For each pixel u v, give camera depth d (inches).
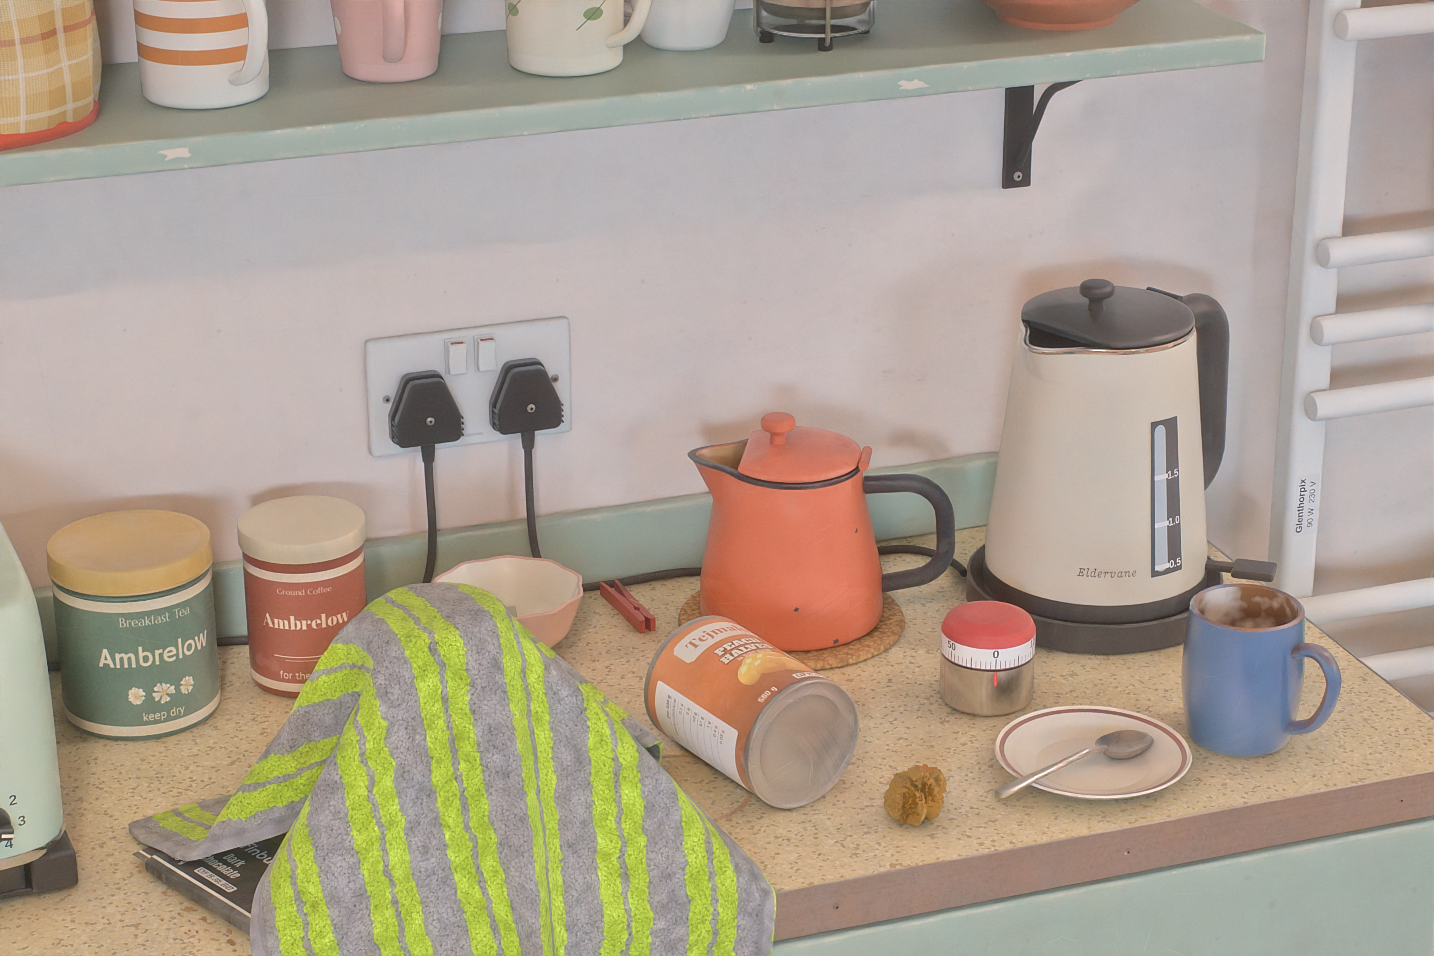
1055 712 79.03
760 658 75.47
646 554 88.10
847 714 75.55
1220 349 87.00
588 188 84.03
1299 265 90.07
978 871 73.26
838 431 89.66
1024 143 87.30
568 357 85.31
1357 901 77.79
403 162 81.88
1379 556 98.37
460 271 83.62
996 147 87.98
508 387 84.03
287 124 72.63
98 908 70.94
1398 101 92.17
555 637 82.21
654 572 88.14
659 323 86.31
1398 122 92.45
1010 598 84.71
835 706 75.19
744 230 86.16
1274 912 76.96
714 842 71.00
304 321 82.58
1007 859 73.43
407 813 68.28
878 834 74.12
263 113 73.55
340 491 84.81
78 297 80.14
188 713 79.21
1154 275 91.46
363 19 75.30
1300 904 77.16
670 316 86.35
